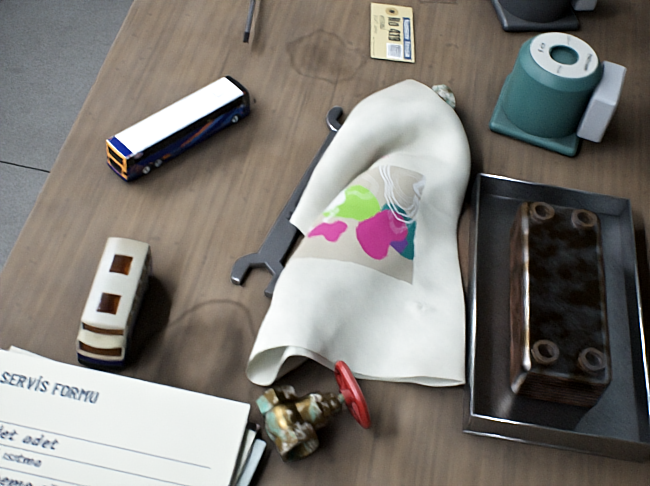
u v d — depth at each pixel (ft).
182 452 2.484
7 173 6.859
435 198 3.111
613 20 3.929
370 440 2.643
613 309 2.997
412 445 2.647
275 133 3.326
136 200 3.075
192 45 3.558
